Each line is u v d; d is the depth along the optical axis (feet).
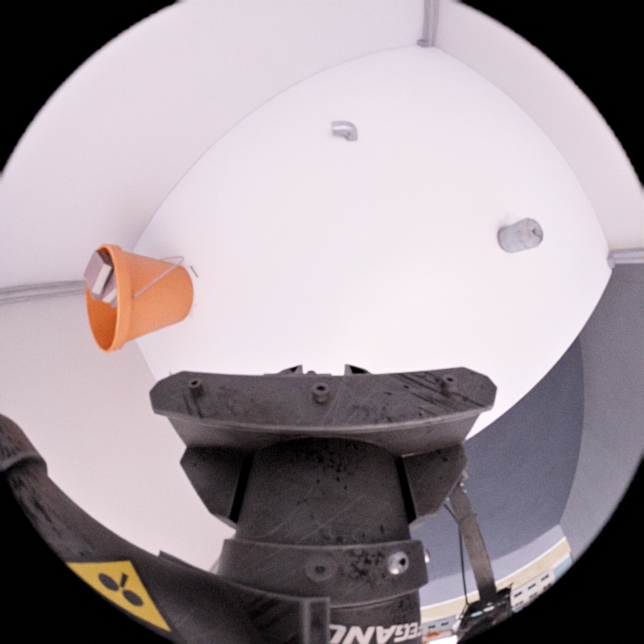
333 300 1.611
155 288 1.362
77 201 0.880
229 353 1.880
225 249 1.754
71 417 0.955
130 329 1.187
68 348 1.241
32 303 0.824
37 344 0.819
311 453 0.181
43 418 0.610
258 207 1.638
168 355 2.097
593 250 0.853
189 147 1.480
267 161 1.562
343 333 1.627
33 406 0.538
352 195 1.467
